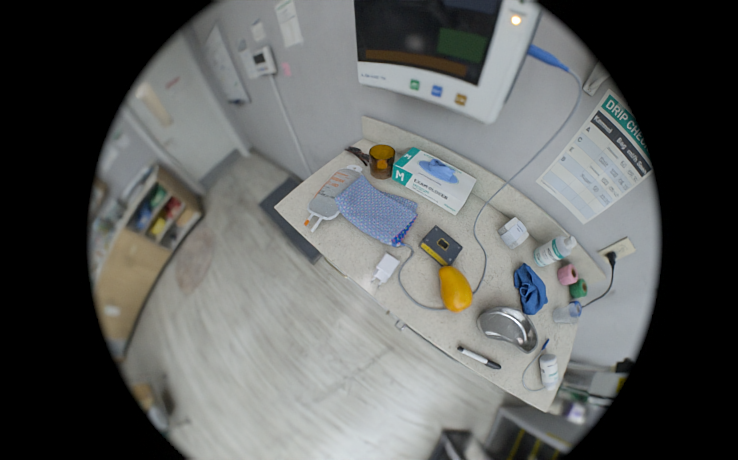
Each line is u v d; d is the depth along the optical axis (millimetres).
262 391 882
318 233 442
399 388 932
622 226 157
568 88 121
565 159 222
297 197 501
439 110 375
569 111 151
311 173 1377
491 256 399
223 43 453
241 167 2024
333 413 845
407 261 398
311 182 528
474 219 451
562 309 282
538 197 344
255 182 1837
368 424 807
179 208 1270
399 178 495
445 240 380
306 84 564
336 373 987
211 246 1444
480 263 392
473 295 358
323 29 299
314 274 1314
